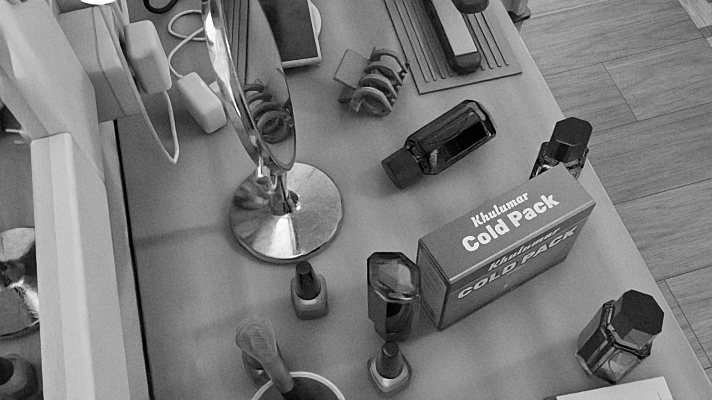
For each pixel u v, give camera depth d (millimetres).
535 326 599
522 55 756
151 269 633
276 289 621
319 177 668
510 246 520
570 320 601
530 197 542
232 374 582
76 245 369
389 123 713
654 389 559
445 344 592
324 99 730
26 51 363
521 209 536
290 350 592
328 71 750
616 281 619
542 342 592
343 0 804
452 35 743
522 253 538
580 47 1763
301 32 753
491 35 768
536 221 531
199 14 797
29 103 382
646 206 1524
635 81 1703
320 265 632
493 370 580
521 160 686
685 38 1772
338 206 652
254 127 423
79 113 441
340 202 655
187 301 617
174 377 582
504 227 529
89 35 560
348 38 773
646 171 1570
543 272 625
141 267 634
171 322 607
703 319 1390
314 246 631
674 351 586
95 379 337
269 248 630
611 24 1801
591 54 1750
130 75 543
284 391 475
